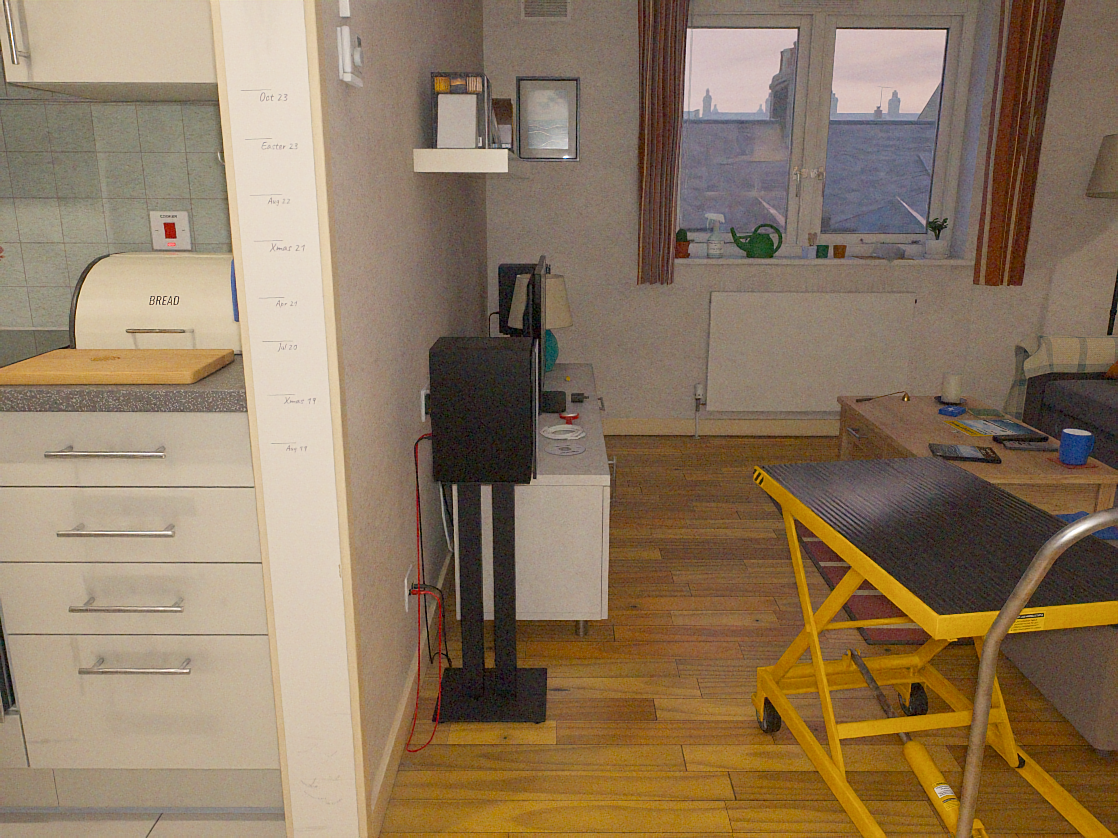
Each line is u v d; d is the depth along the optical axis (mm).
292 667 1484
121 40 1544
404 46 1993
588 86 3995
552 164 4083
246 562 1538
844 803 1597
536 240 4172
